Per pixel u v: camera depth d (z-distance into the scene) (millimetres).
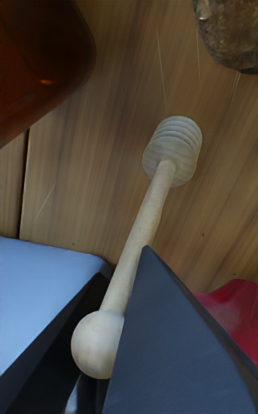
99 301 91
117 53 146
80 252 204
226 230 175
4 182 199
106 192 183
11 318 163
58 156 179
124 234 194
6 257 197
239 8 75
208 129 152
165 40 138
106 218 191
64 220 200
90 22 143
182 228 181
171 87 147
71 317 81
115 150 169
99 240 201
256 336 159
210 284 195
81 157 176
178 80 145
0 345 150
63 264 194
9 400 62
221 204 168
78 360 68
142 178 173
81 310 84
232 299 172
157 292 63
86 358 67
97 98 158
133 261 88
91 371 68
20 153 186
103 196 185
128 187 178
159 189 116
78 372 75
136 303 64
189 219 177
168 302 57
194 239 183
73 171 182
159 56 142
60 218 200
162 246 191
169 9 133
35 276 186
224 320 158
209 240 180
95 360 66
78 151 175
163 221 182
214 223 175
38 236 213
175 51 139
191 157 132
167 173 125
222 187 164
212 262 187
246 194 162
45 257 198
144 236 96
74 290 177
